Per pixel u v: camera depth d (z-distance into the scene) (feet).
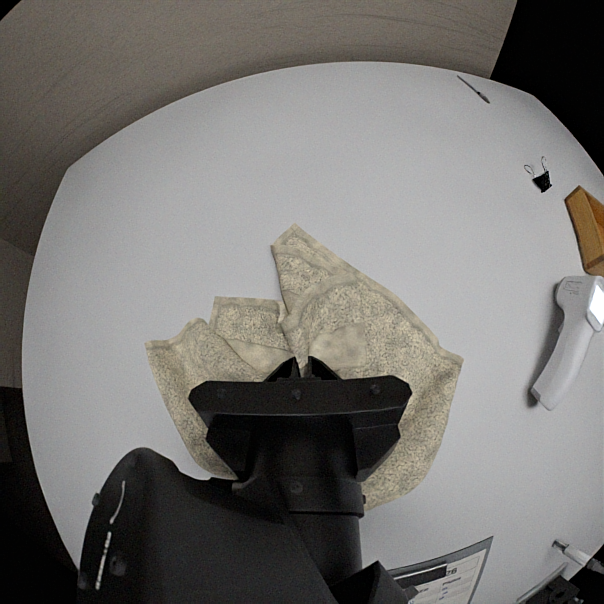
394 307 0.682
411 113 0.994
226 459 0.360
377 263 0.767
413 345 0.635
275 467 0.308
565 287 0.566
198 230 0.874
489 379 0.622
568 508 0.341
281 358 0.664
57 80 0.632
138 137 1.201
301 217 0.841
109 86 0.988
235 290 0.788
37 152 1.064
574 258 0.681
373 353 0.630
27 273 2.075
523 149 0.893
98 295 0.856
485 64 1.159
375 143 0.927
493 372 0.626
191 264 0.835
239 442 0.392
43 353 0.818
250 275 0.797
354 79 1.143
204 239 0.858
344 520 0.242
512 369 0.616
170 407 0.565
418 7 0.753
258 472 0.316
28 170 1.142
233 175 0.939
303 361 0.572
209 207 0.901
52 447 0.668
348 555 0.195
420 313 0.709
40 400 0.745
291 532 0.175
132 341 0.777
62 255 0.980
